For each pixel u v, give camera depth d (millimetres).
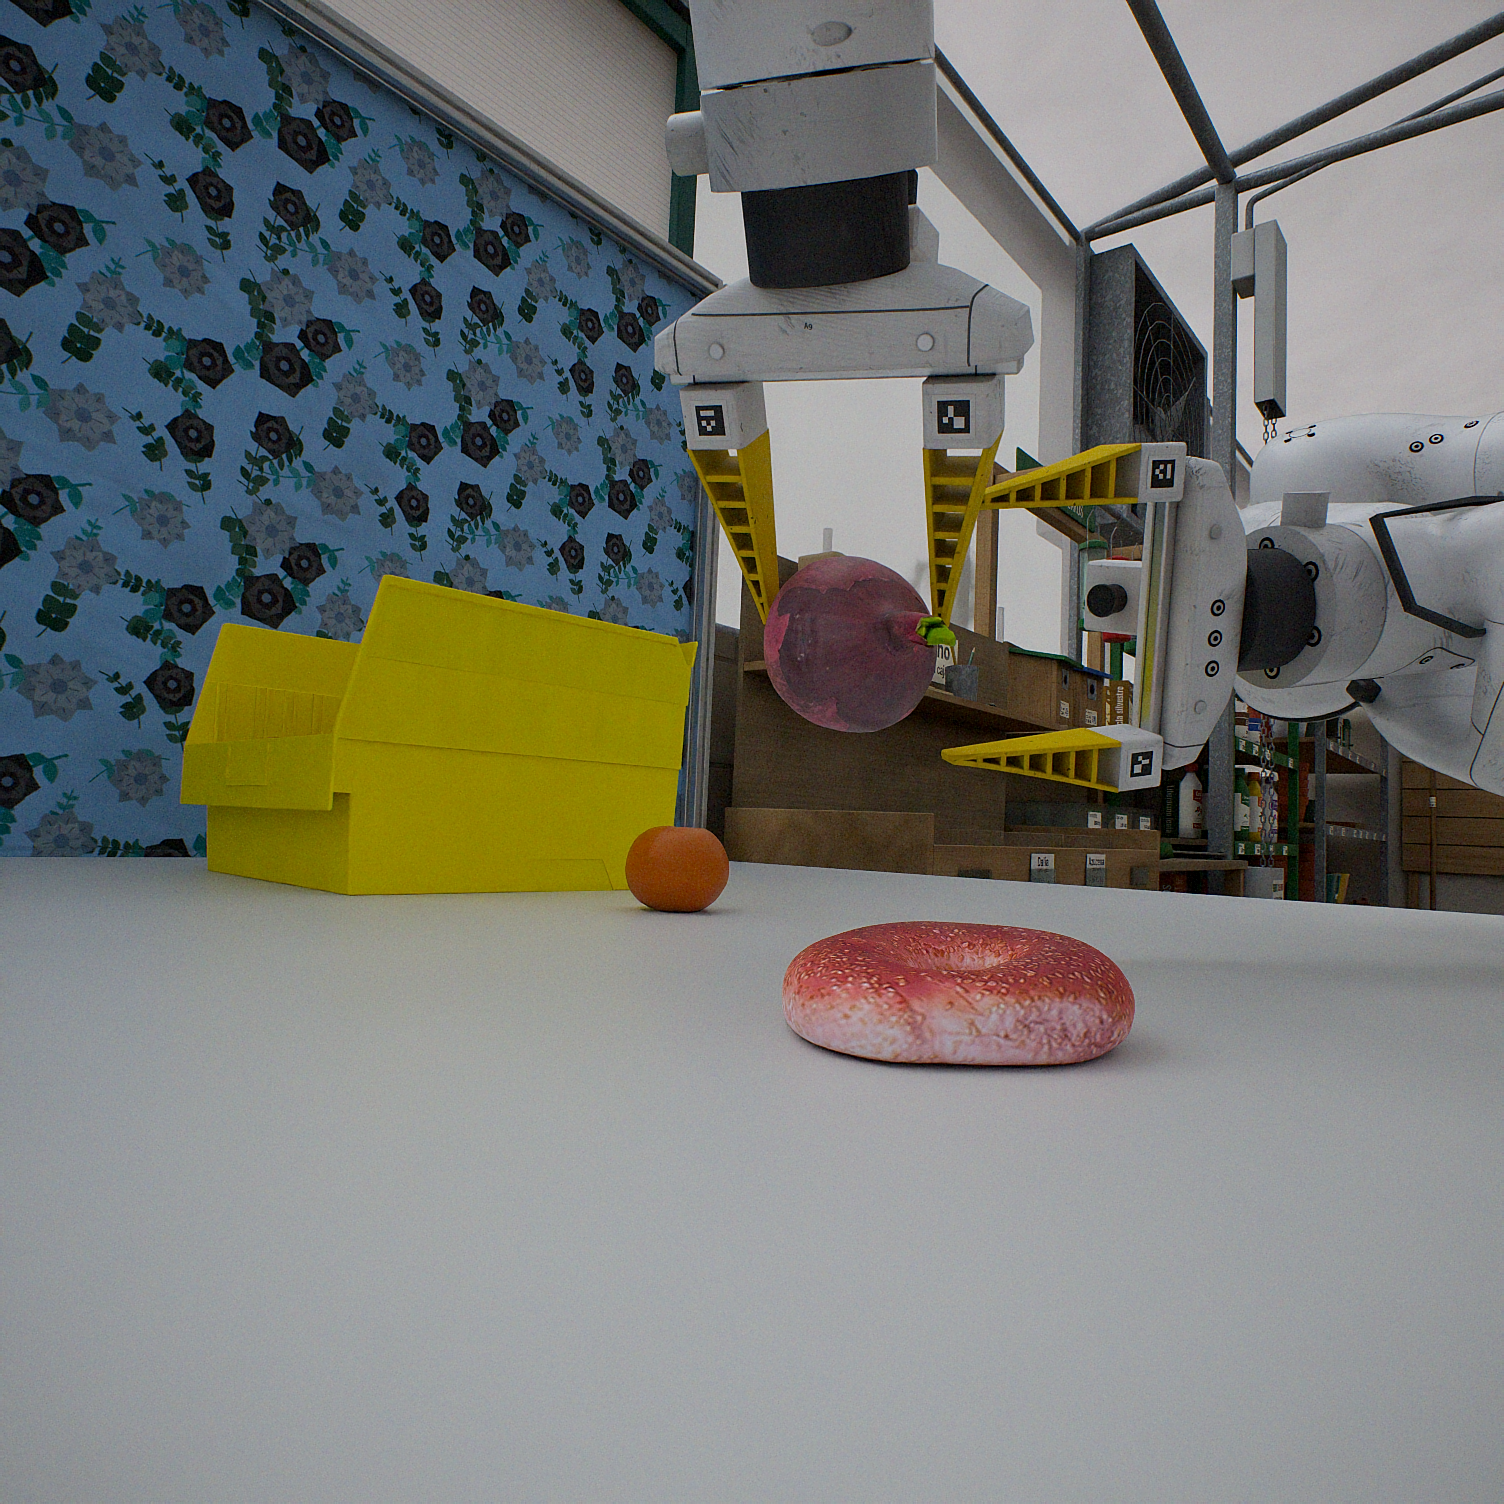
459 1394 96
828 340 351
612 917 570
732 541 417
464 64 1426
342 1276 119
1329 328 4482
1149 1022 309
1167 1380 103
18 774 896
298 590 1098
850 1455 89
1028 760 447
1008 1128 190
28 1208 134
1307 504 459
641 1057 235
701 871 608
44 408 914
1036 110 3090
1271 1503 85
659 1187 152
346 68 1148
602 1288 118
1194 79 3039
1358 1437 95
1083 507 3222
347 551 1143
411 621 661
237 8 1053
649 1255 128
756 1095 206
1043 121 3135
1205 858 2962
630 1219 139
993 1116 198
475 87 1440
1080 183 3419
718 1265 126
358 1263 122
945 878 1257
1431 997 389
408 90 1184
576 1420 92
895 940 285
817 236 326
